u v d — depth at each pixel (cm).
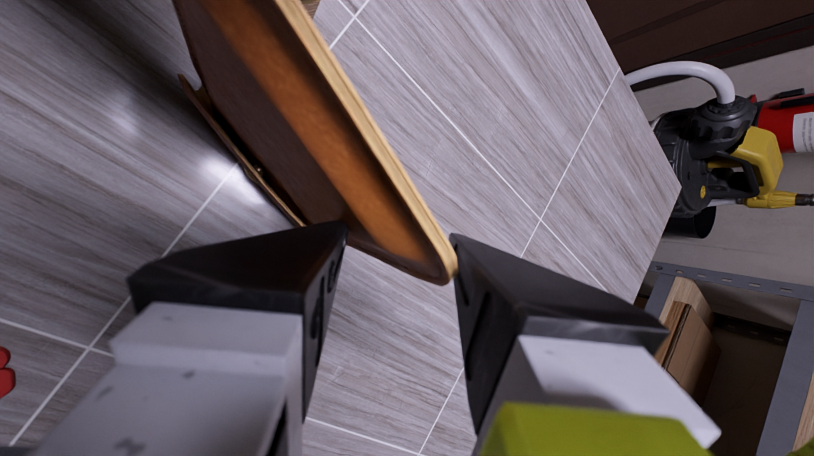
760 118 80.8
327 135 7.2
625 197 44.1
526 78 32.8
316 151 7.7
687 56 88.8
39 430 17.2
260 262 5.6
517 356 5.1
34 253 16.5
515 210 33.7
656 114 108.6
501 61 30.9
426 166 27.8
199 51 9.6
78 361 17.7
